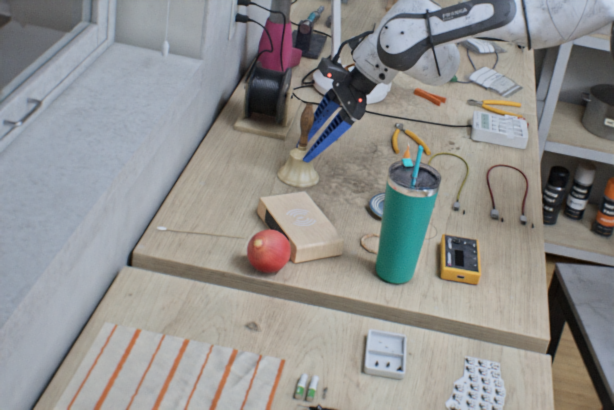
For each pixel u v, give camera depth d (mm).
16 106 1482
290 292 1630
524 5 1646
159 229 1696
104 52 1824
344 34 2653
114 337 1438
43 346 1309
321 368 1456
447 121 2282
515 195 2024
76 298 1410
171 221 1728
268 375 1422
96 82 1711
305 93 2284
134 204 1618
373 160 2053
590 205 3460
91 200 1386
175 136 1803
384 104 2305
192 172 1886
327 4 2838
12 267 1225
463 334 1628
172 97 1710
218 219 1759
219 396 1367
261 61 2229
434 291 1677
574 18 1627
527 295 1714
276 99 2029
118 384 1355
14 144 1484
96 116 1604
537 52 3272
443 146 2165
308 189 1904
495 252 1819
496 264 1784
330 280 1654
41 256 1255
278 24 2192
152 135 1609
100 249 1478
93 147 1515
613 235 3303
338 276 1668
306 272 1663
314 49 2490
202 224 1736
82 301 1442
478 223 1901
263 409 1360
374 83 1864
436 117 2291
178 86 1752
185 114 1846
